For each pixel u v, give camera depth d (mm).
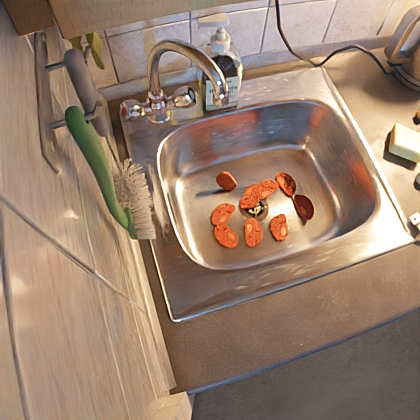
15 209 155
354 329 552
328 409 1268
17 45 209
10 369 107
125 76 689
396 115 718
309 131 798
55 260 190
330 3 650
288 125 792
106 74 668
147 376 370
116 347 273
